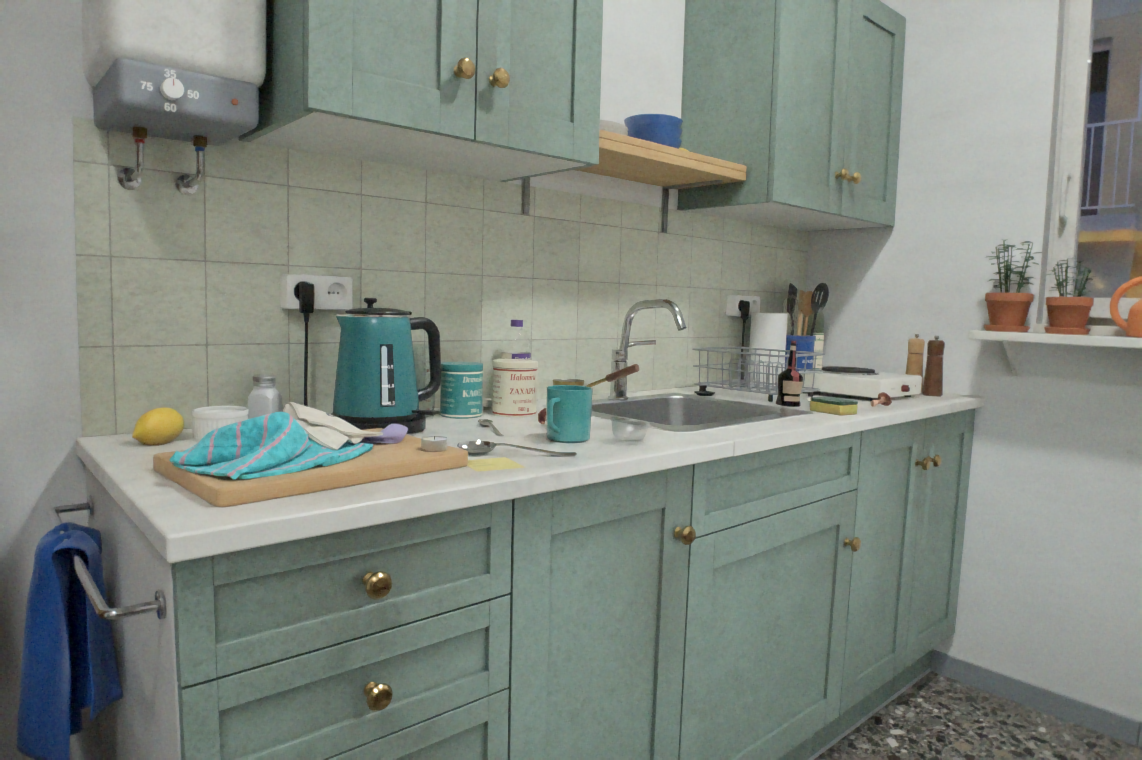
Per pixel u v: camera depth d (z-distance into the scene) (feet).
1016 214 6.845
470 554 3.288
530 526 3.472
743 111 6.335
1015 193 6.842
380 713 3.024
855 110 6.938
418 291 5.197
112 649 3.314
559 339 6.112
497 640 3.403
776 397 6.611
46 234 3.726
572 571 3.720
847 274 8.166
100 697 3.140
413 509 2.965
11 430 3.703
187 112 3.463
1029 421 6.845
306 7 3.502
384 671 3.048
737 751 4.916
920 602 6.700
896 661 6.471
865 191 7.253
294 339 4.641
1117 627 6.361
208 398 4.329
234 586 2.606
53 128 3.699
